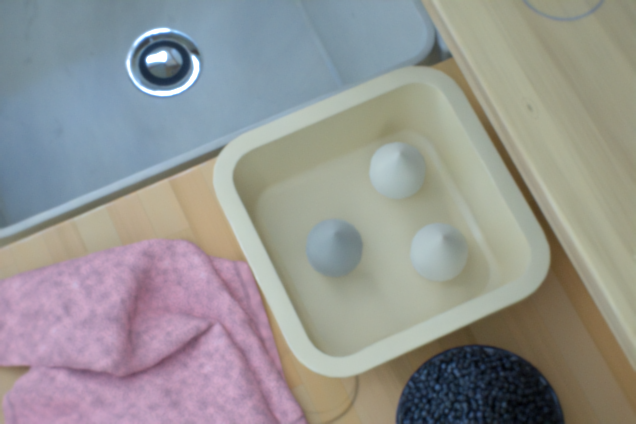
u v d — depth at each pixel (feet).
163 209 3.992
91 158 5.317
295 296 3.872
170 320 3.763
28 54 5.484
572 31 2.562
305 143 3.903
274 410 3.708
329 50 5.452
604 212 2.427
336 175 4.017
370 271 3.907
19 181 5.279
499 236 3.855
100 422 3.666
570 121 2.493
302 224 3.959
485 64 2.535
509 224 3.777
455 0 2.585
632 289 2.374
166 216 3.984
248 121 5.380
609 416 3.772
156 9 5.564
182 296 3.845
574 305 3.890
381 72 4.311
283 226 3.957
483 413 3.447
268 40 5.514
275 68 5.467
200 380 3.713
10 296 3.800
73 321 3.704
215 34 5.523
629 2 2.585
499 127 2.529
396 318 3.855
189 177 4.030
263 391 3.732
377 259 3.920
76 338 3.680
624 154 2.469
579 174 2.454
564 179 2.450
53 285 3.760
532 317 3.876
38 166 5.303
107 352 3.638
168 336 3.723
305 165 3.989
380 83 3.890
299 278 3.898
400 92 3.912
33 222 4.117
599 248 2.402
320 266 3.766
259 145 3.817
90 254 3.817
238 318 3.797
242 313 3.806
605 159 2.465
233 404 3.641
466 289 3.888
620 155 2.468
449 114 3.889
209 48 5.499
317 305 3.868
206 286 3.811
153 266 3.807
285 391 3.726
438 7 2.584
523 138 2.480
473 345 3.650
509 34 2.559
